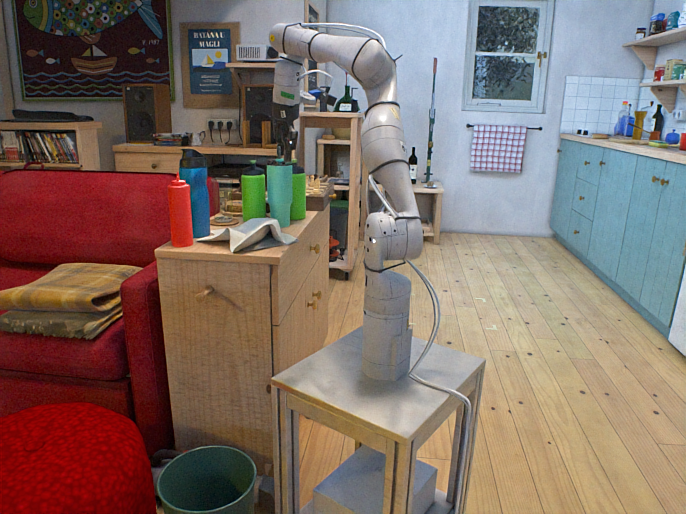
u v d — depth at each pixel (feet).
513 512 4.437
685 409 6.023
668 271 7.685
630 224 9.096
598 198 10.689
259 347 4.322
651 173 8.375
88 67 11.248
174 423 4.667
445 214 14.515
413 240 3.030
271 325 4.270
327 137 12.888
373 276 3.088
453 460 3.792
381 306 3.141
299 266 5.003
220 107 11.204
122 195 5.964
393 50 13.390
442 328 8.237
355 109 10.233
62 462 3.335
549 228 14.283
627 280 9.099
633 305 9.244
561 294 9.879
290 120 4.534
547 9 12.985
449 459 5.133
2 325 4.589
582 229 11.565
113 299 4.868
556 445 5.363
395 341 3.188
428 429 2.942
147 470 3.711
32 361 4.620
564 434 5.551
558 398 6.265
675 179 7.592
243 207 5.131
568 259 12.250
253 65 9.759
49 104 11.667
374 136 3.285
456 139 13.875
